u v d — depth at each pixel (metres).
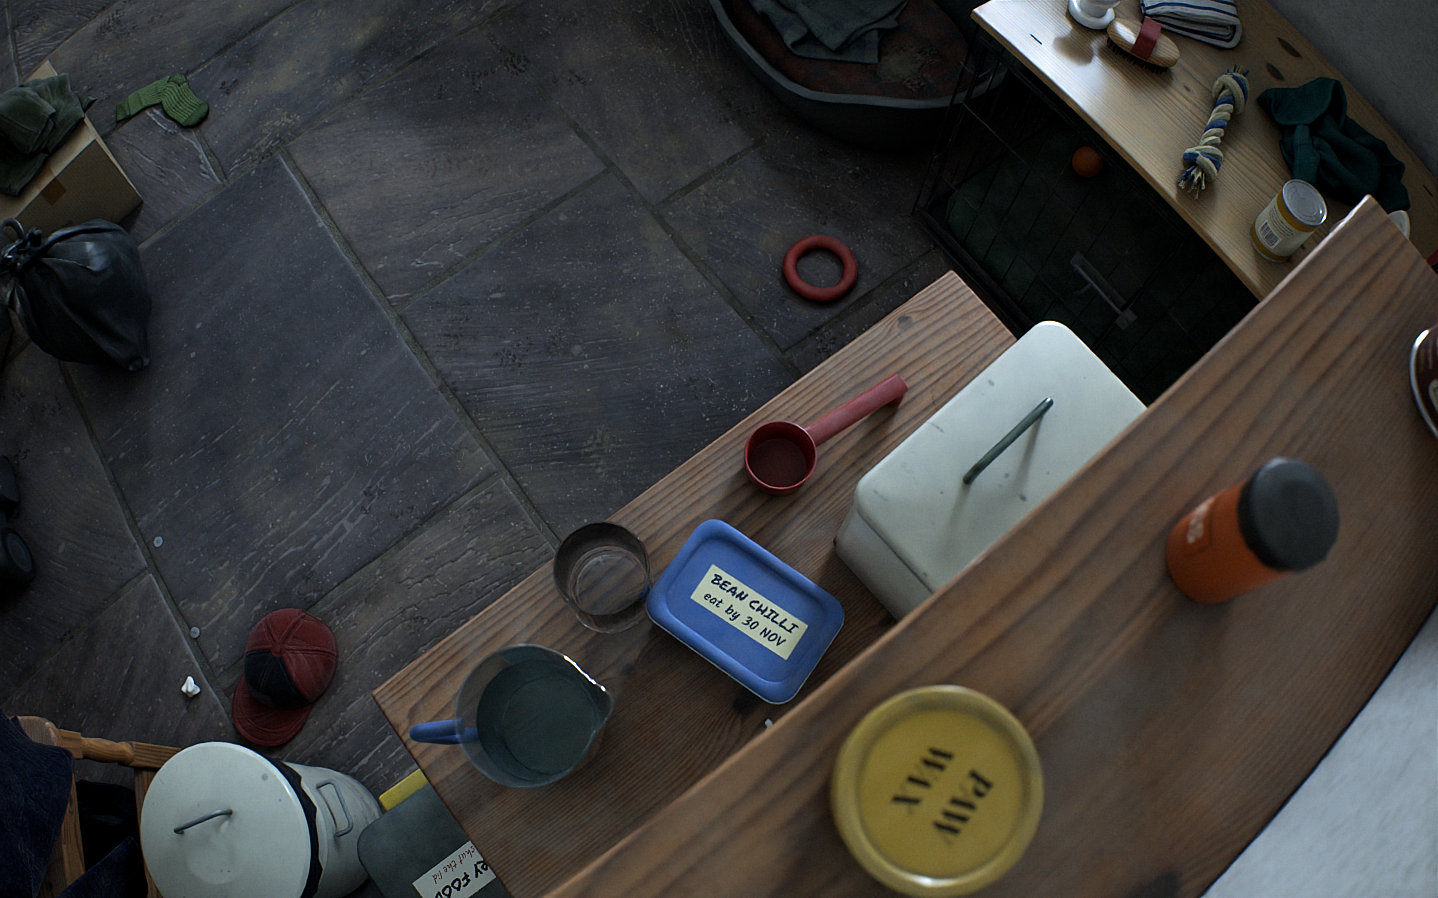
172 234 1.987
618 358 1.895
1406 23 1.215
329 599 1.745
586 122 2.072
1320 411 0.442
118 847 1.194
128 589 1.739
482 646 0.908
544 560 1.773
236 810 1.187
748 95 2.097
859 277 1.958
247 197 2.014
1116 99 1.353
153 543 1.767
